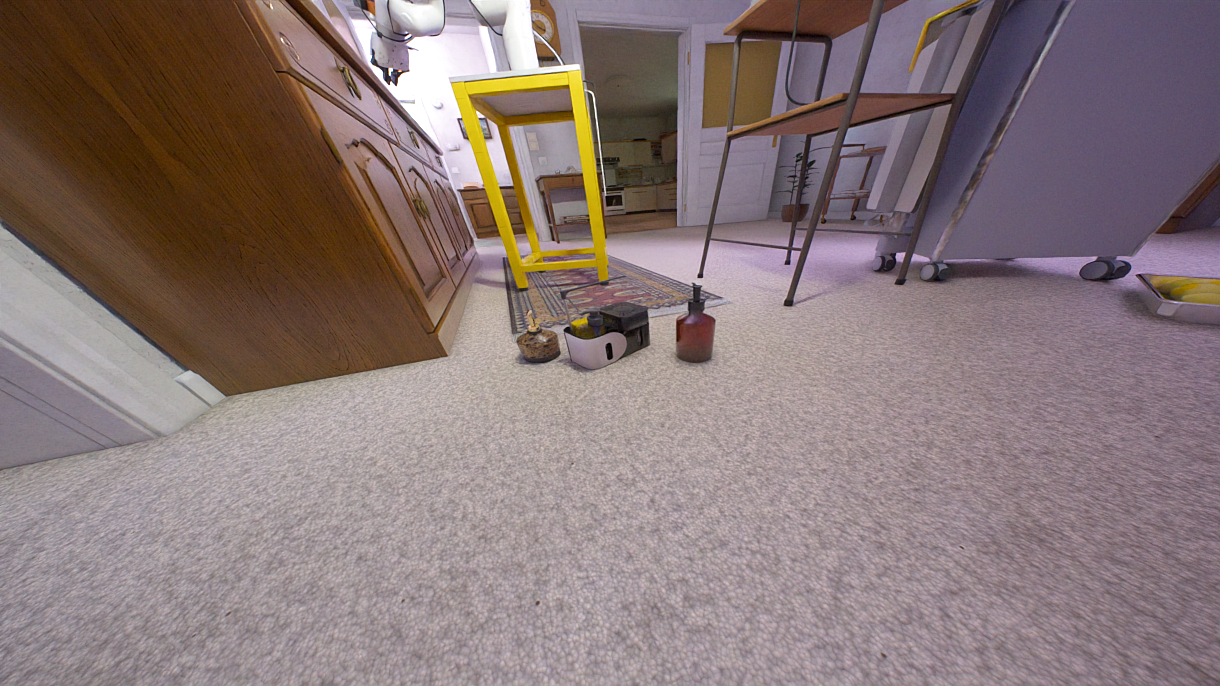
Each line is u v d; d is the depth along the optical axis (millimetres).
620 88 5551
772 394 505
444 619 256
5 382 422
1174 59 638
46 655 254
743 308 891
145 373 521
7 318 402
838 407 463
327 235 544
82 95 392
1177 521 283
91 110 400
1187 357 512
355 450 457
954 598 244
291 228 524
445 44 3497
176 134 432
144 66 394
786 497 334
